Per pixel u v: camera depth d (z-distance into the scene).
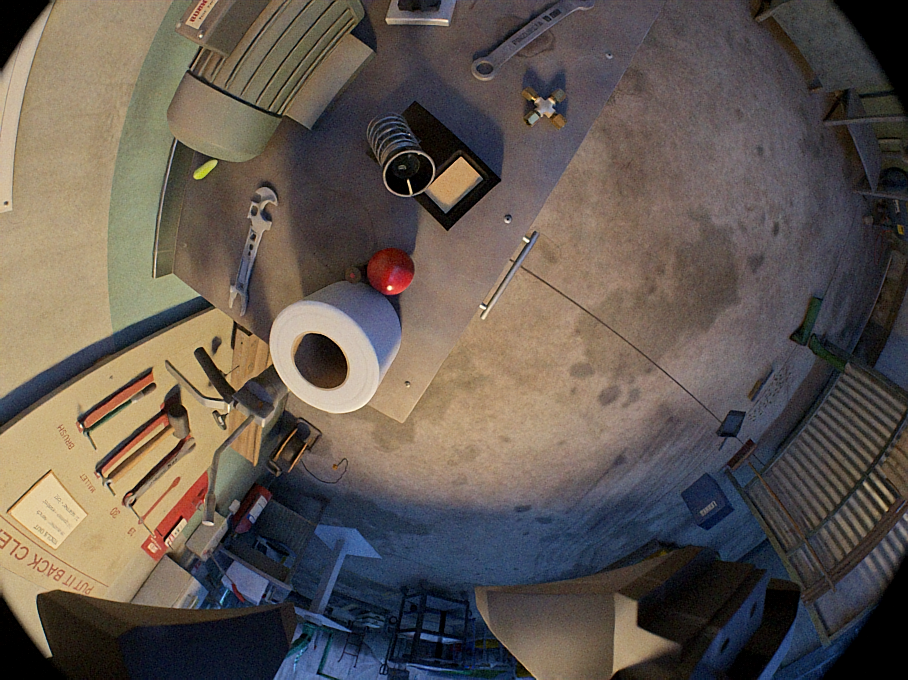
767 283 1.011
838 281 0.822
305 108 0.280
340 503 2.106
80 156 0.137
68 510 0.189
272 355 0.328
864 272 0.682
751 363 1.206
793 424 1.319
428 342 0.414
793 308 1.011
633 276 1.159
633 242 1.100
